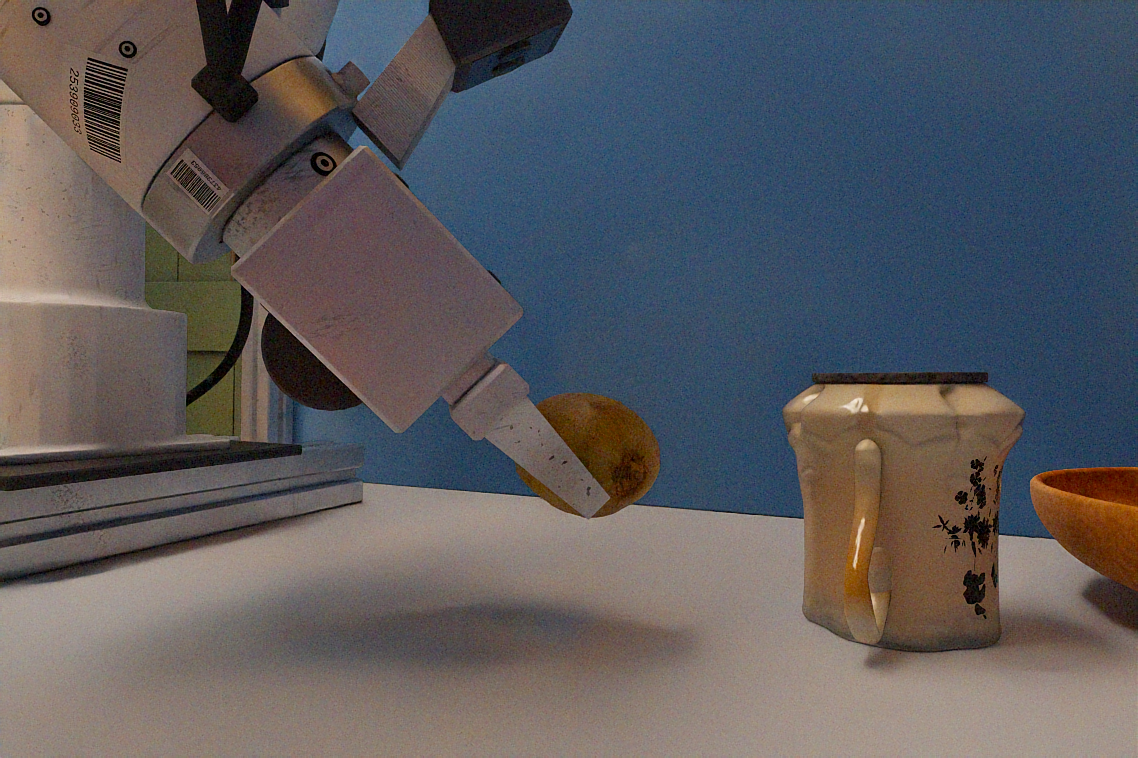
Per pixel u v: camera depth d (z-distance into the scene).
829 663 0.279
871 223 0.542
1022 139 0.509
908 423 0.285
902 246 0.535
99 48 0.240
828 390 0.311
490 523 0.519
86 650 0.278
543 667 0.270
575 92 0.619
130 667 0.263
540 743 0.215
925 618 0.292
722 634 0.308
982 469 0.292
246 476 0.488
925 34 0.530
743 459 0.574
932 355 0.529
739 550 0.454
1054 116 0.503
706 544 0.468
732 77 0.576
